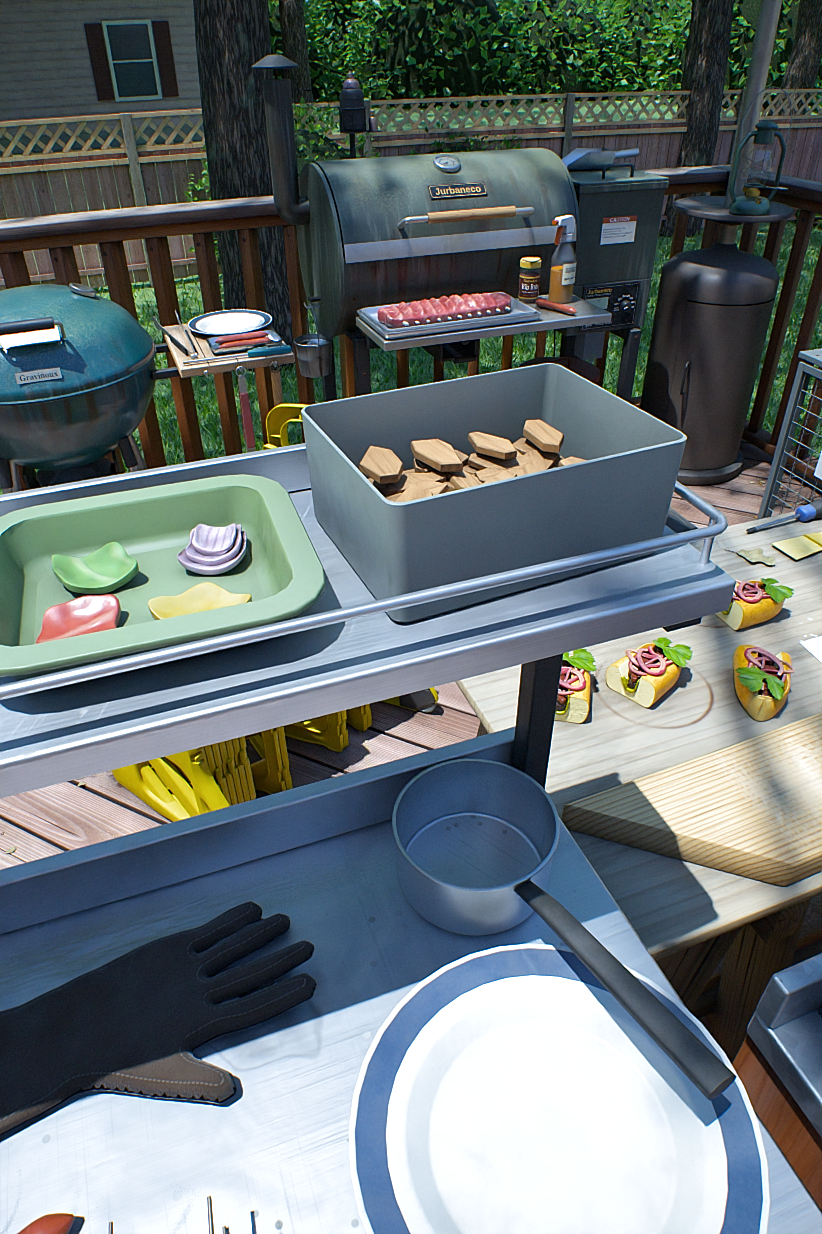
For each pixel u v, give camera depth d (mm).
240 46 4875
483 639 393
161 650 337
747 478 3174
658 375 3008
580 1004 574
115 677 374
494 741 721
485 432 510
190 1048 550
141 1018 558
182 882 677
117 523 451
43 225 2385
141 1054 539
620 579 433
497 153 2338
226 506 466
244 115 5104
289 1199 489
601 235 2434
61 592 424
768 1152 505
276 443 1836
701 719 968
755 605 1089
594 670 980
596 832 826
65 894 635
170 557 450
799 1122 567
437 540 378
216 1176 500
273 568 426
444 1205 483
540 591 425
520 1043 563
